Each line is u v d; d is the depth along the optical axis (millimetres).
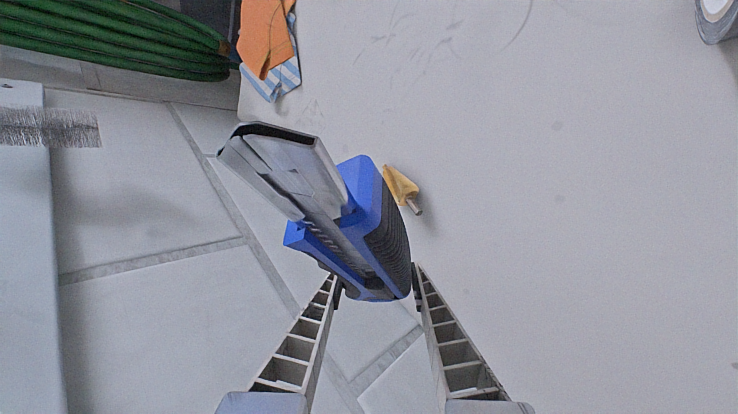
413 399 236
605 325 187
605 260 182
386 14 275
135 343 189
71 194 265
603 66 169
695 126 147
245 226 327
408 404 231
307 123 397
